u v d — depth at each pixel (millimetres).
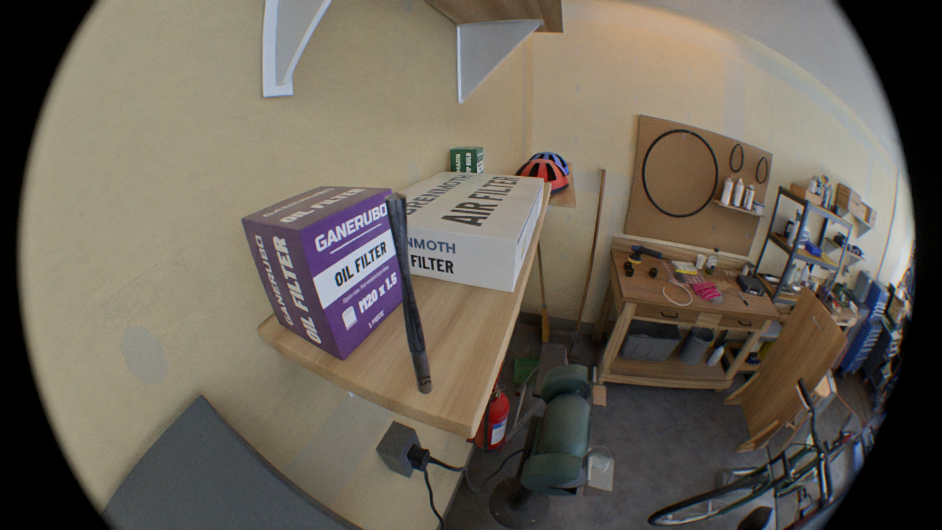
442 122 480
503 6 347
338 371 158
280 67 155
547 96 1615
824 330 557
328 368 160
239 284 173
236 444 92
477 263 235
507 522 987
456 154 493
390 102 325
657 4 998
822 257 832
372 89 285
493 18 408
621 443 1345
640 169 1582
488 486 1213
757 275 1407
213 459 77
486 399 152
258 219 145
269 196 192
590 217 1885
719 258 1576
